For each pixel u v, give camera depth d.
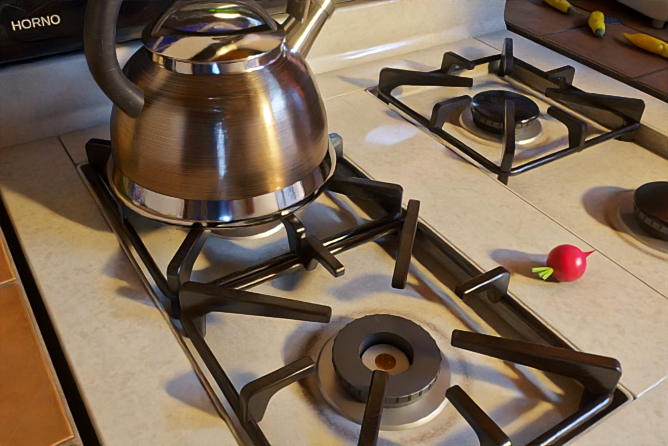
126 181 0.530
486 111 0.766
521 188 0.686
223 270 0.563
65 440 0.395
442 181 0.651
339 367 0.456
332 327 0.515
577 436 0.418
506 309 0.529
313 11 0.573
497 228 0.592
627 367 0.465
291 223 0.534
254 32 0.509
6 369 0.435
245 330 0.508
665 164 0.737
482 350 0.439
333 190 0.595
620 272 0.549
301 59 0.548
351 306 0.534
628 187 0.696
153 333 0.473
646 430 0.423
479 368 0.487
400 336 0.483
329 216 0.632
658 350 0.480
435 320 0.525
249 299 0.460
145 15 0.669
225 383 0.431
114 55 0.460
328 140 0.584
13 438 0.394
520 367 0.490
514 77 0.911
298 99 0.516
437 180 0.652
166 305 0.527
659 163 0.738
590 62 0.906
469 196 0.631
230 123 0.485
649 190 0.643
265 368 0.479
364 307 0.534
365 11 0.851
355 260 0.581
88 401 0.424
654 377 0.459
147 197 0.518
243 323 0.514
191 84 0.485
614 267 0.554
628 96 0.826
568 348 0.469
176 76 0.488
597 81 0.859
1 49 0.612
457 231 0.586
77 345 0.461
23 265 0.678
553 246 0.574
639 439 0.417
